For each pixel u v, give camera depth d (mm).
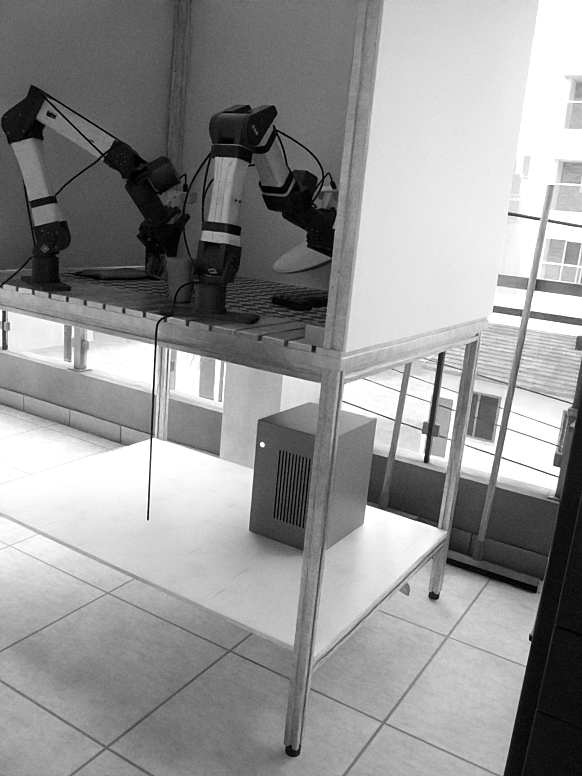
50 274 1700
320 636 1489
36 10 1872
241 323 1428
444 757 1489
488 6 1462
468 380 1956
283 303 1723
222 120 1407
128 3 2126
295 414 1947
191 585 1642
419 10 1199
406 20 1166
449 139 1426
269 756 1450
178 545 1827
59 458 2963
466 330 1790
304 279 2232
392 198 1258
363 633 1915
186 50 2318
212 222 1431
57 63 1962
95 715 1519
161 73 2300
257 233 2298
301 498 1834
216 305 1441
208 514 2025
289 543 1877
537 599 2172
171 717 1535
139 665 1698
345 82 2054
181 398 3026
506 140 1738
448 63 1347
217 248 1440
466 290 1707
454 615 2043
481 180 1640
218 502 2113
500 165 1737
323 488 1305
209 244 1456
